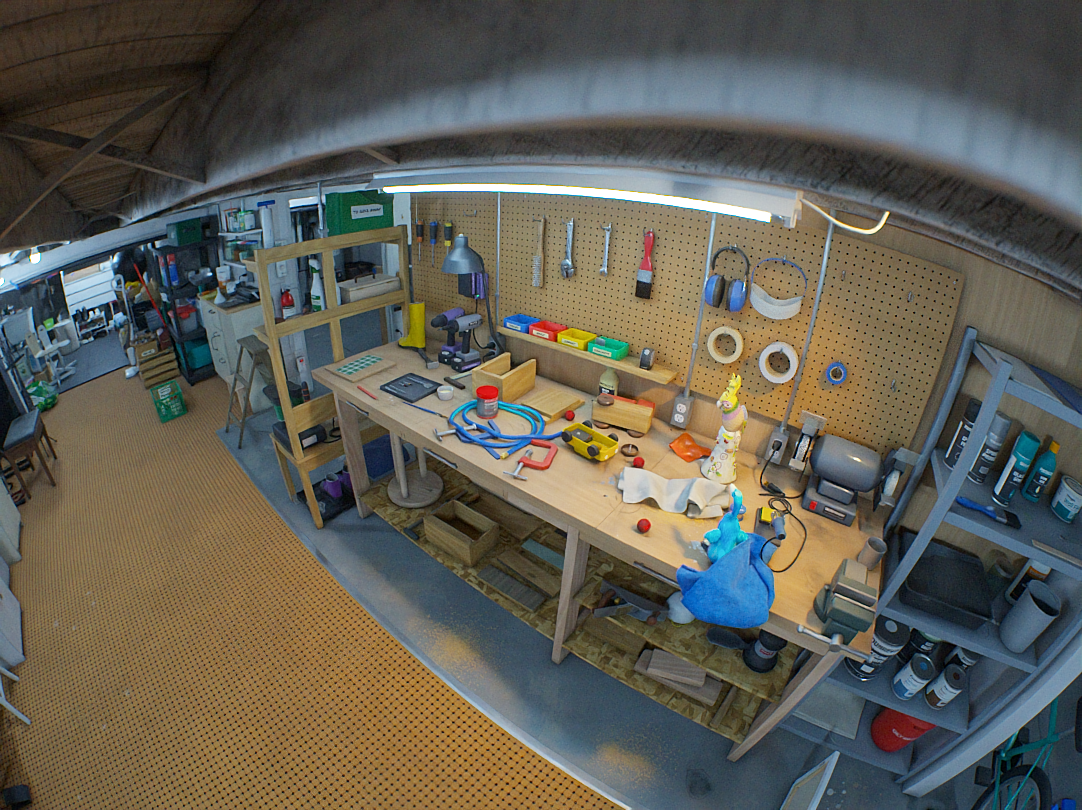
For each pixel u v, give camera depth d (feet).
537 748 4.306
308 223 18.499
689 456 4.555
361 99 0.948
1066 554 1.690
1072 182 0.214
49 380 12.249
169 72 1.499
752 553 3.117
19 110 0.913
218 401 11.411
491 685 5.084
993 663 2.727
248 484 8.274
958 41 0.244
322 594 6.124
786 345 3.826
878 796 3.015
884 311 3.178
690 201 2.527
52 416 10.041
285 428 7.043
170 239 11.128
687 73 0.503
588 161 2.161
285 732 4.078
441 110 0.812
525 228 5.392
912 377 3.173
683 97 0.523
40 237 2.195
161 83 1.613
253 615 5.559
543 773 4.020
